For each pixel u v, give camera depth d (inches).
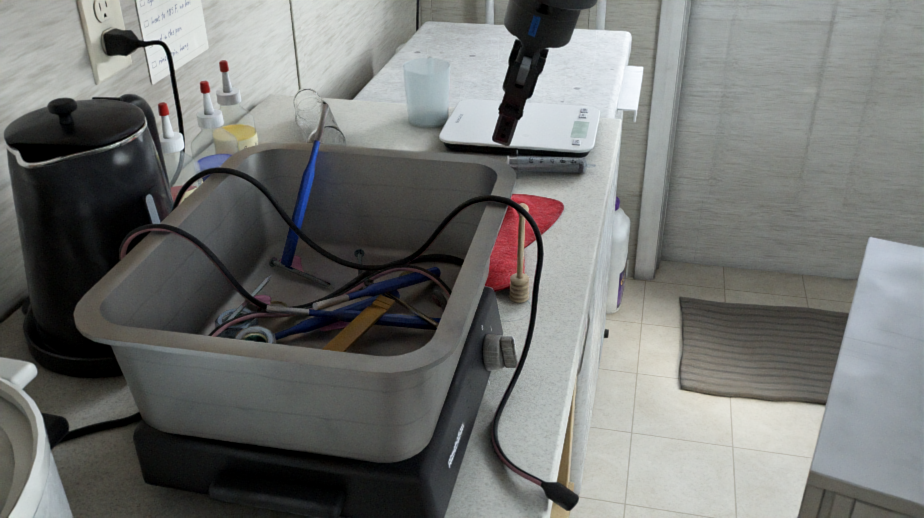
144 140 31.17
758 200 100.73
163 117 38.44
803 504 30.81
